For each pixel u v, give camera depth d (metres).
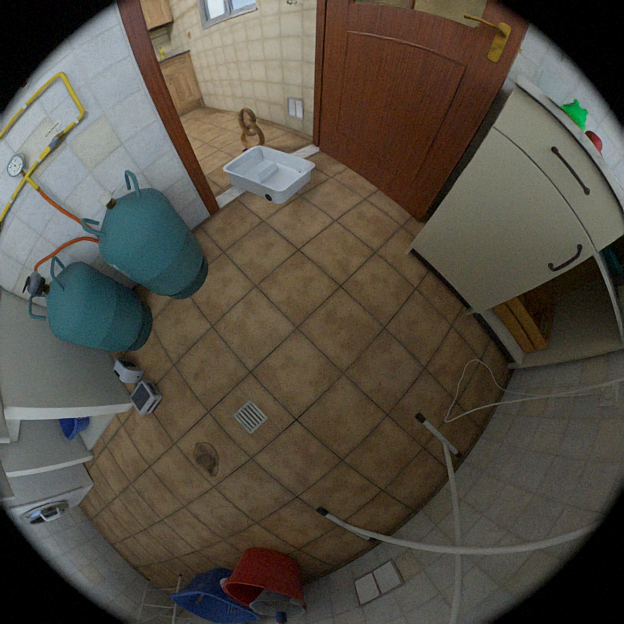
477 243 0.534
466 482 0.500
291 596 0.231
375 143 0.792
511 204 0.341
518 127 0.171
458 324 0.806
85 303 0.400
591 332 0.269
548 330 0.538
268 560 0.417
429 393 0.722
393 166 0.822
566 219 0.203
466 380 0.732
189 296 0.826
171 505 0.539
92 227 0.466
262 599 0.208
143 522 0.464
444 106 0.397
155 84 0.255
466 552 0.136
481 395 0.708
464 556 0.187
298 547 0.508
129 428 0.643
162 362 0.745
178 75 0.946
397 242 0.919
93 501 0.423
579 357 0.302
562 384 0.364
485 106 0.275
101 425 0.592
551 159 0.151
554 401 0.364
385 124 0.661
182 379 0.729
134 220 0.410
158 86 0.269
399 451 0.656
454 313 0.821
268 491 0.606
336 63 0.500
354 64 0.462
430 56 0.244
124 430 0.636
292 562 0.449
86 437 0.552
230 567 0.427
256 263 0.876
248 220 0.946
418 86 0.396
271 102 1.097
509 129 0.196
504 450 0.459
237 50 0.670
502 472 0.384
